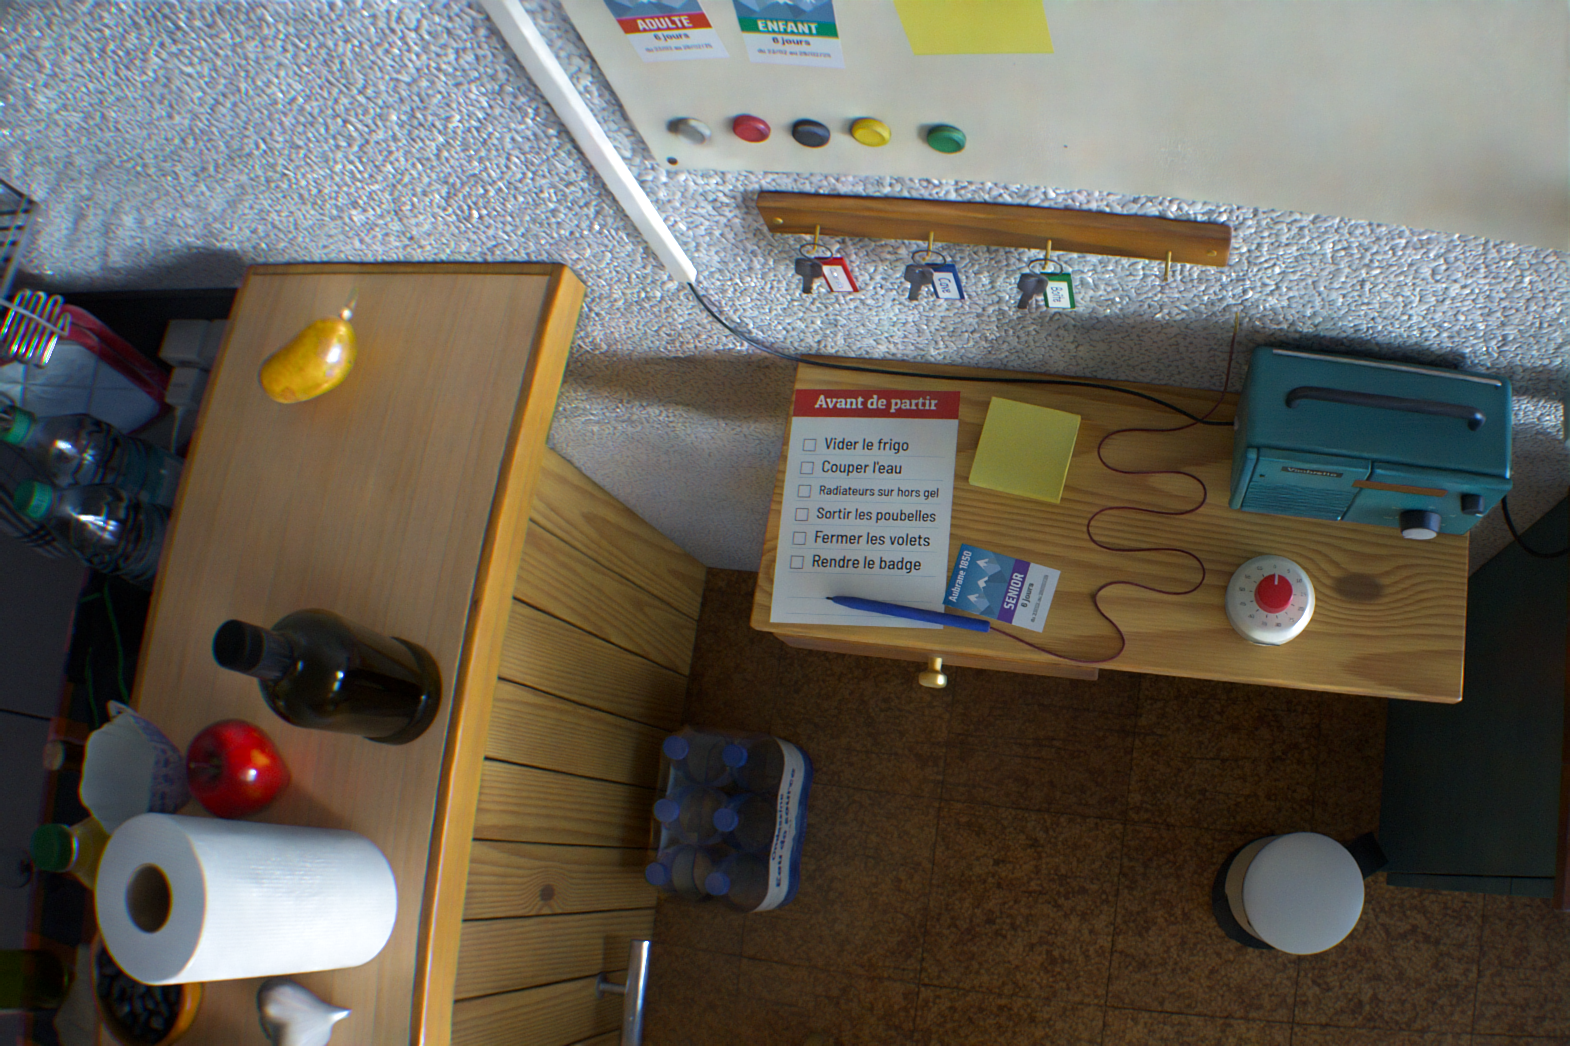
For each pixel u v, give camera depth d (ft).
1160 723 6.202
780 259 2.732
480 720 2.630
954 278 2.593
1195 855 6.057
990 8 1.742
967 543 3.178
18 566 4.965
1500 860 4.030
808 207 2.406
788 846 5.676
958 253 2.642
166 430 3.429
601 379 3.624
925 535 3.181
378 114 2.104
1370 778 6.146
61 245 2.648
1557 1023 5.865
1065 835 6.076
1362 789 6.133
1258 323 2.843
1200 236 2.392
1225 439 3.245
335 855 2.261
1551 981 5.914
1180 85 1.904
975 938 5.958
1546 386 2.972
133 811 2.368
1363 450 2.774
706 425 4.001
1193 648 3.121
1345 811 6.108
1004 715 6.205
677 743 5.128
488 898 4.154
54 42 1.713
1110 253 2.502
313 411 2.706
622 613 5.274
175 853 1.788
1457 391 2.810
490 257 2.778
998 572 3.158
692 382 3.596
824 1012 5.866
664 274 2.845
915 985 5.903
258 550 2.624
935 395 3.267
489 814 4.144
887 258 2.692
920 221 2.434
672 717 6.030
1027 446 3.199
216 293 2.982
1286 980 5.920
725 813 5.065
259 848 1.999
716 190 2.420
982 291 2.825
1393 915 5.993
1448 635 3.132
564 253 2.747
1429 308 2.649
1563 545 3.747
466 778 2.576
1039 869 6.037
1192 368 3.155
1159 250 2.466
